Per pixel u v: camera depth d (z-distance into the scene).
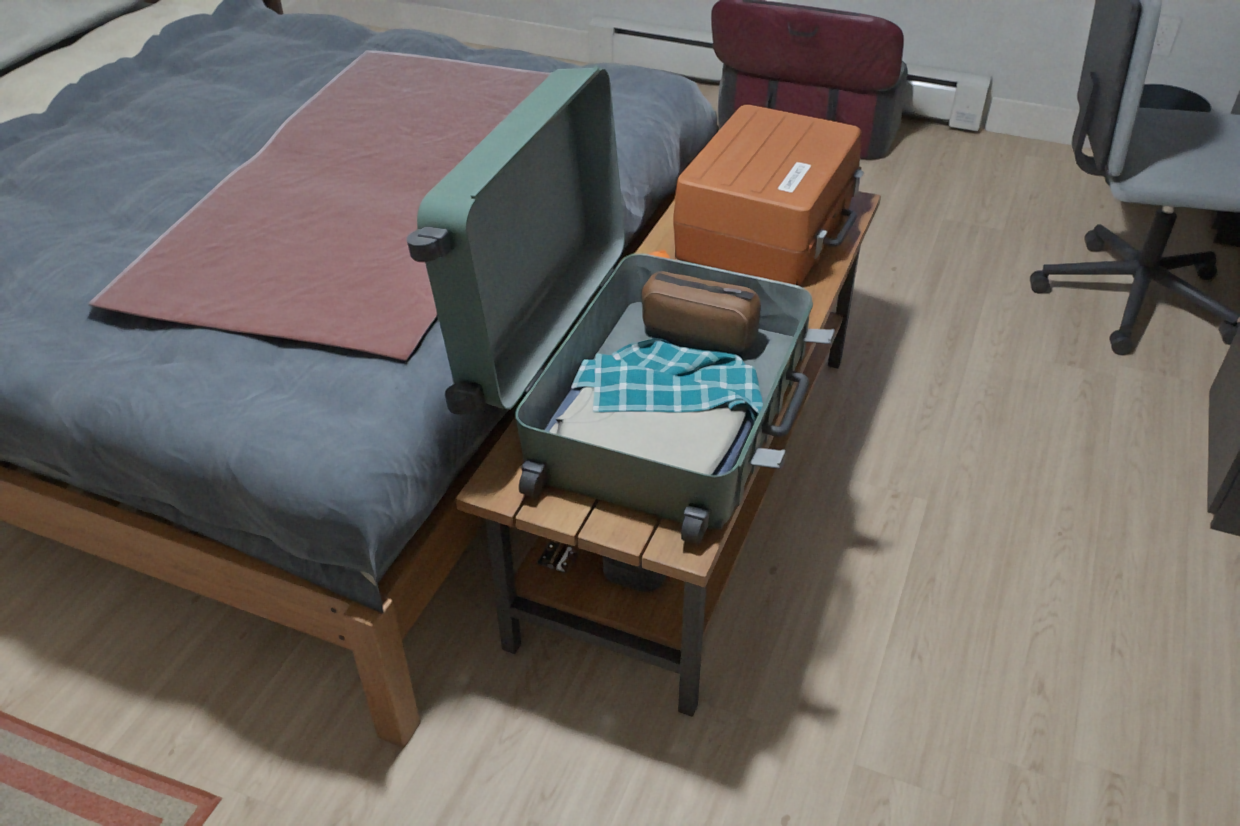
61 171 2.311
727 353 2.004
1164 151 2.665
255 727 2.001
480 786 1.909
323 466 1.647
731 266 2.255
